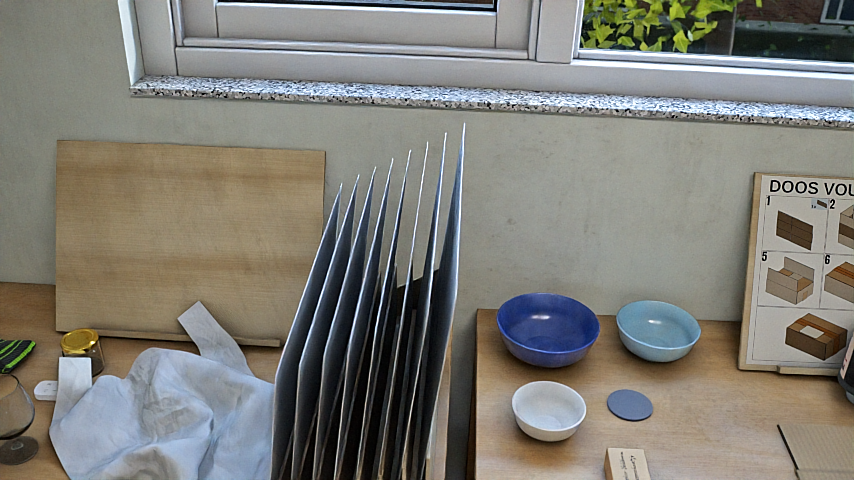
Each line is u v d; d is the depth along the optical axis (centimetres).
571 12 119.0
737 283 134.7
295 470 85.2
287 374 84.2
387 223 132.7
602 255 133.5
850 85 122.0
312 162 125.6
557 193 128.2
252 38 126.8
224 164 126.2
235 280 127.8
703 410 118.0
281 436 86.8
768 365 125.6
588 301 138.2
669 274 134.6
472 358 145.8
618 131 122.3
